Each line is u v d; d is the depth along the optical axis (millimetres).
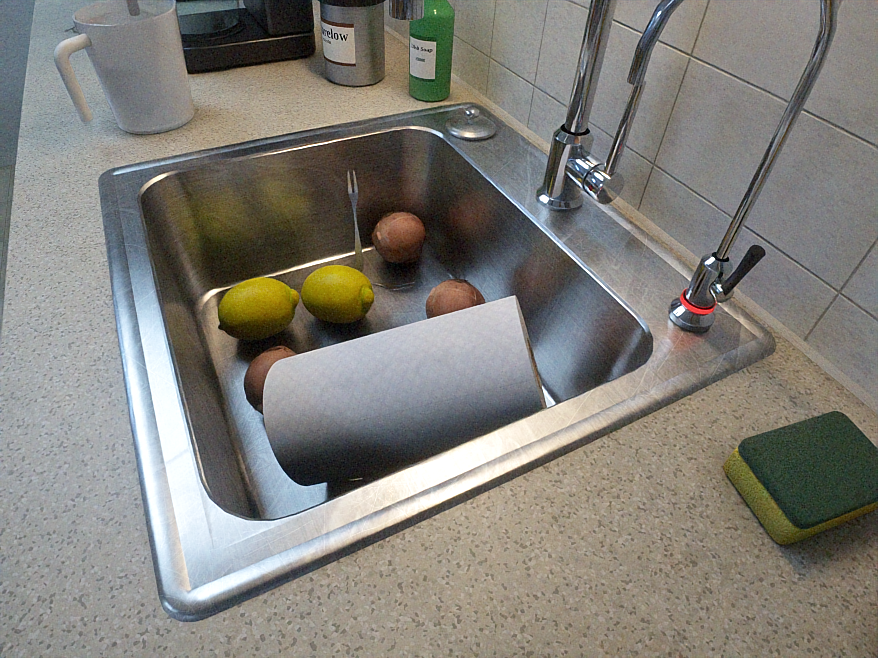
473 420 433
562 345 588
